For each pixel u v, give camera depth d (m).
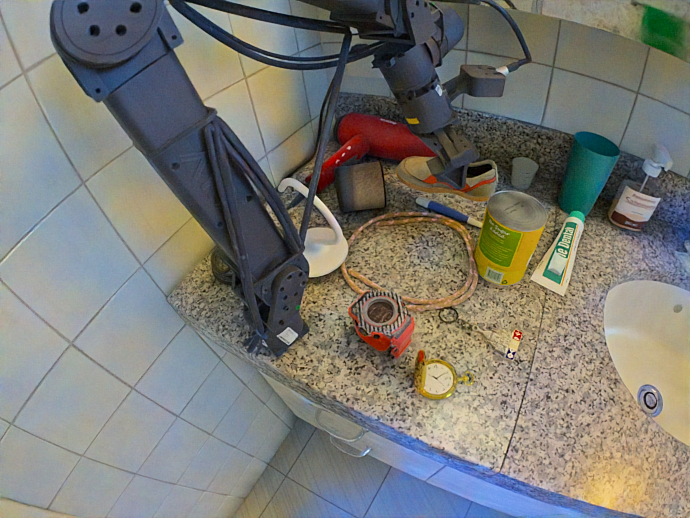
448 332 0.381
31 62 0.201
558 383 0.318
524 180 0.560
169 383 0.542
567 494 0.240
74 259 0.331
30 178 0.252
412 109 0.345
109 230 0.367
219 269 0.455
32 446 0.301
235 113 0.489
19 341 0.279
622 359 0.473
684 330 0.427
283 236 0.300
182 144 0.183
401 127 0.571
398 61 0.294
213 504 0.788
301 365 0.374
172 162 0.184
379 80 0.609
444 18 0.292
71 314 0.343
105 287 0.383
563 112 0.467
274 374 0.410
